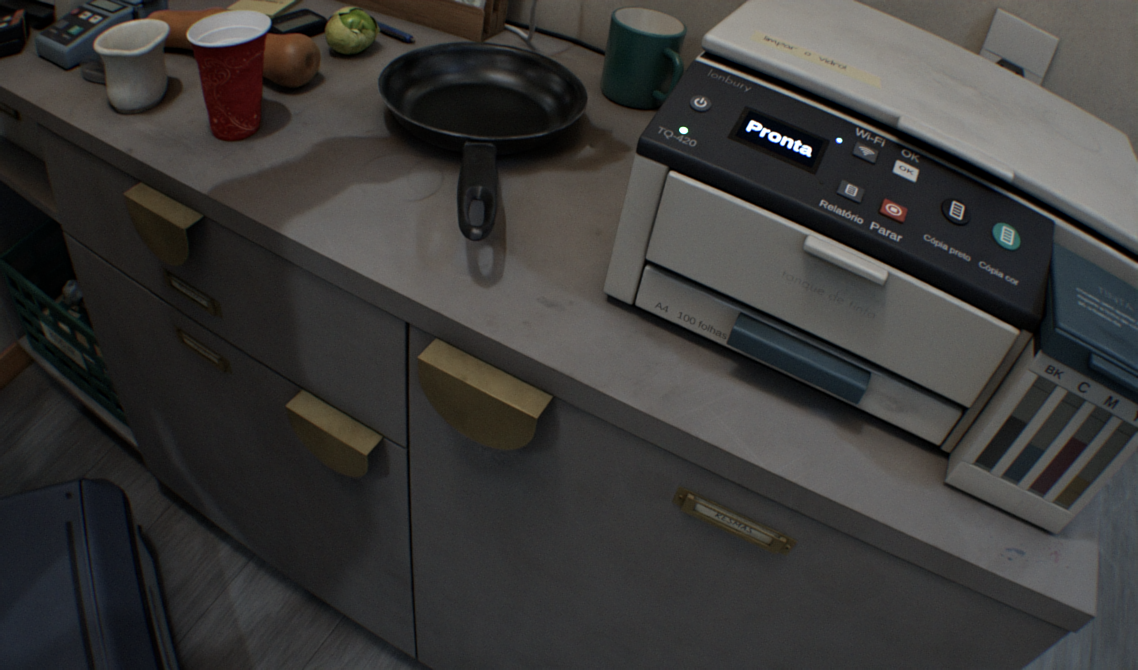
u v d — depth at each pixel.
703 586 0.607
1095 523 0.498
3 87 0.702
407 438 0.678
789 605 0.574
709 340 0.568
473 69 0.803
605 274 0.612
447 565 0.789
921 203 0.472
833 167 0.484
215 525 1.204
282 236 0.587
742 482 0.513
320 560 0.968
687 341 0.572
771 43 0.534
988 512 0.494
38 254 1.247
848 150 0.493
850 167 0.485
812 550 0.525
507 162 0.706
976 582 0.468
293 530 0.950
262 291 0.650
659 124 0.498
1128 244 0.452
